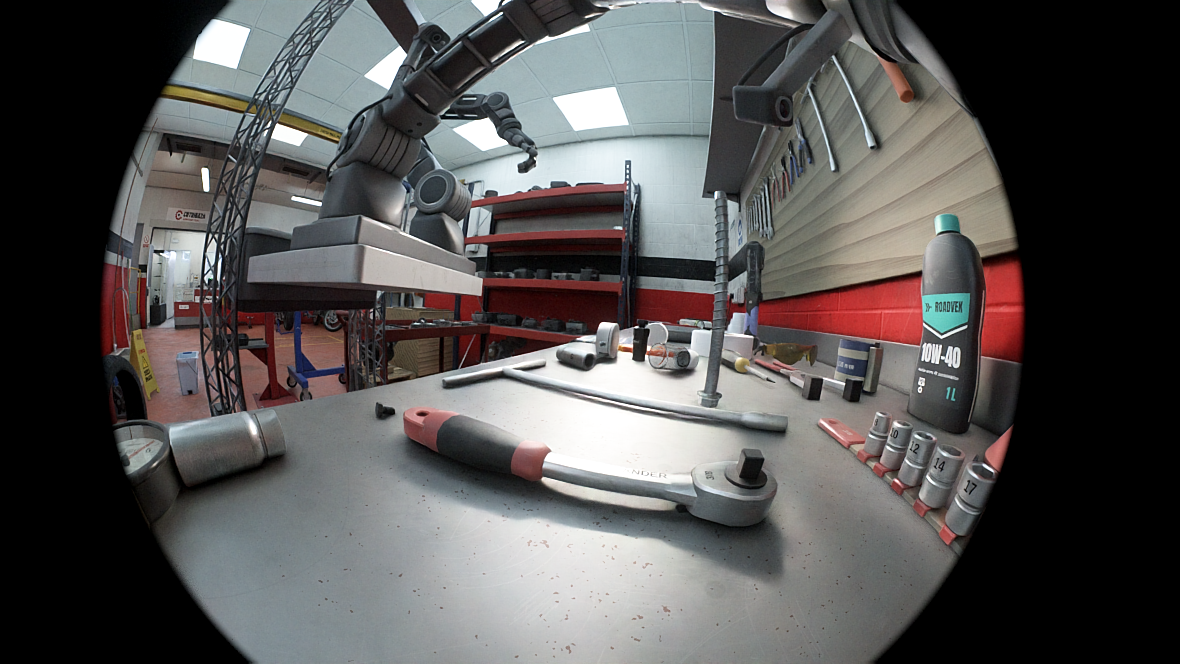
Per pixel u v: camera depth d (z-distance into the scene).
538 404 0.237
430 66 0.266
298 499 0.065
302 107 1.387
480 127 2.439
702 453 0.153
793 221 0.746
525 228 2.983
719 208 0.235
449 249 0.571
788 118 0.071
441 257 0.497
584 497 0.113
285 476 0.073
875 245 0.307
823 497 0.083
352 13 0.658
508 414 0.207
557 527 0.091
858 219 0.357
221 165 1.871
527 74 1.662
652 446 0.166
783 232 0.856
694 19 0.892
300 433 0.111
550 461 0.118
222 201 2.858
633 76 1.591
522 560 0.072
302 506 0.063
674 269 2.395
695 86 1.541
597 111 2.123
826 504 0.077
